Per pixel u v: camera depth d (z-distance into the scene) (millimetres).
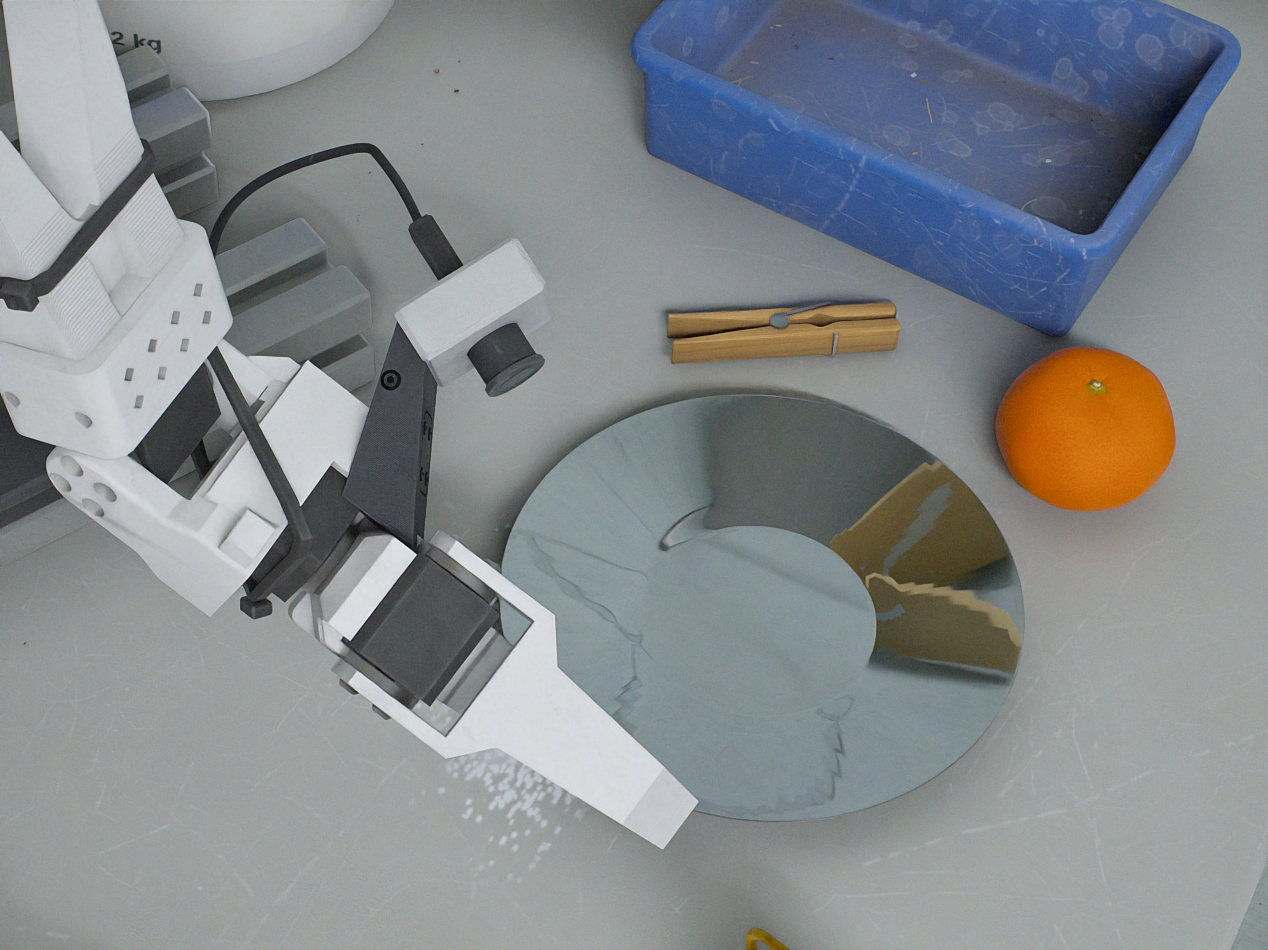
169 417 618
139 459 615
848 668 728
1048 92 878
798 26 895
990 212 778
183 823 689
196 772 699
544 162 853
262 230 829
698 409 771
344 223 832
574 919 676
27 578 738
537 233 833
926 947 674
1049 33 867
